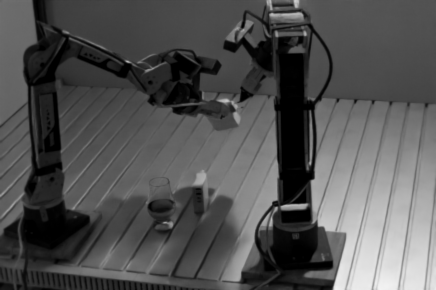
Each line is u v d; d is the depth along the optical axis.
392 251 1.963
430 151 2.397
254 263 1.916
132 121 2.672
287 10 1.937
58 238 2.017
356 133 2.522
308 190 1.883
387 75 2.686
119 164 2.417
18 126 2.699
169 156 2.447
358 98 2.738
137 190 2.279
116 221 2.142
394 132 2.516
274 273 1.878
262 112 2.686
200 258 1.978
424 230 2.035
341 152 2.418
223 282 1.895
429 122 2.565
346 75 2.718
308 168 1.870
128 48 2.858
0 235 2.105
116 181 2.333
